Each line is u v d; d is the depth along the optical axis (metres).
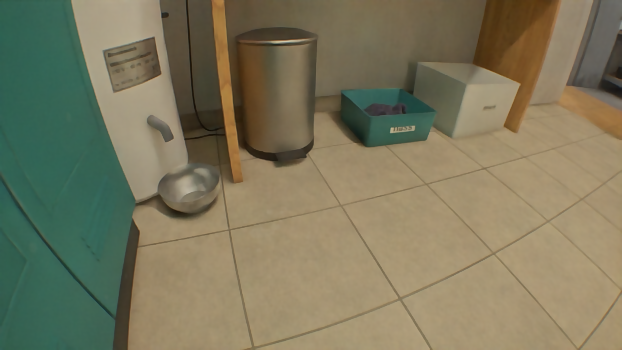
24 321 0.164
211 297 0.498
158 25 0.575
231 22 0.893
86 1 0.391
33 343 0.165
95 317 0.288
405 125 0.970
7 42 0.183
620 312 0.405
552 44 1.329
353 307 0.494
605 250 0.564
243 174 0.836
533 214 0.703
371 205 0.737
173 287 0.508
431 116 0.979
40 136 0.246
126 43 0.492
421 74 1.149
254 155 0.915
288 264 0.576
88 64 0.454
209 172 0.752
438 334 0.440
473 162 0.935
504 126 1.233
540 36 0.926
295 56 0.717
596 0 1.842
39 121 0.245
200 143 0.986
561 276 0.516
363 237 0.643
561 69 1.523
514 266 0.555
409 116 0.949
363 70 1.185
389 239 0.638
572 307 0.444
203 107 1.041
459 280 0.536
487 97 1.009
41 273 0.209
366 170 0.871
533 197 0.770
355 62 1.150
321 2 0.952
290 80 0.752
